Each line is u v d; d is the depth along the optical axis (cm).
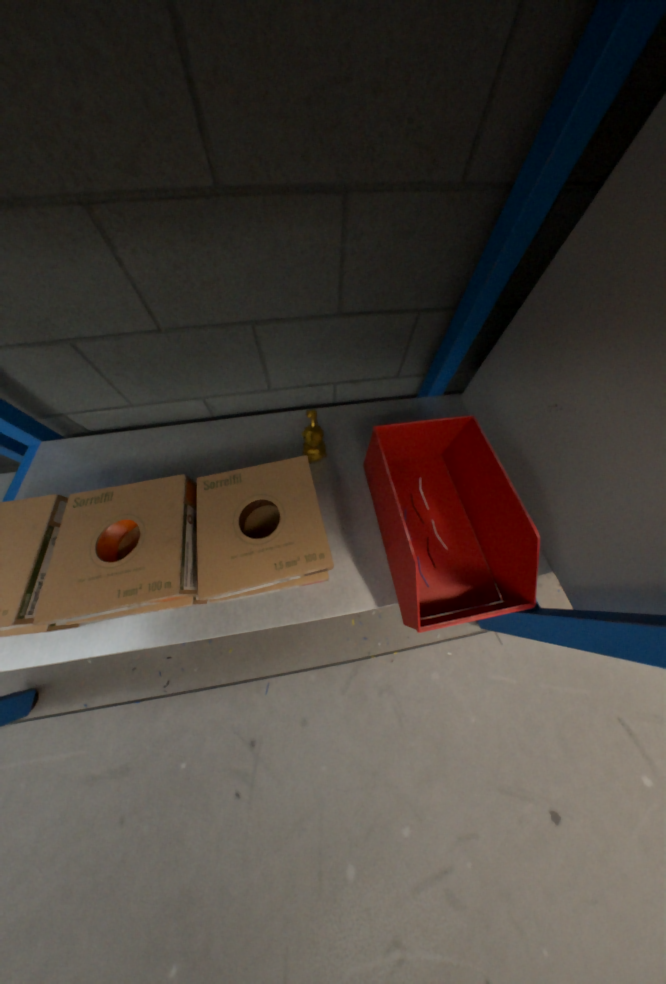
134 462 57.8
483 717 52.4
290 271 44.8
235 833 43.9
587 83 25.7
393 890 41.1
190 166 31.8
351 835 44.1
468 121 32.0
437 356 62.3
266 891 40.8
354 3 24.0
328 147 32.3
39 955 37.1
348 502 54.1
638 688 54.9
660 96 32.2
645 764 48.9
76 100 26.2
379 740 50.5
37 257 37.0
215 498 41.2
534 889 41.2
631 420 33.0
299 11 23.9
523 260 48.9
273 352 59.3
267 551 37.4
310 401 76.7
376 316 55.3
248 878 41.4
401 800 46.4
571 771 48.4
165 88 26.5
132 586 34.6
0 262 36.6
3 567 35.3
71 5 21.9
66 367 53.5
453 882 41.6
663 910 40.2
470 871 42.2
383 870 42.1
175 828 44.0
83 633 41.5
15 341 46.9
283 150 31.9
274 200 36.1
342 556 48.7
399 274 48.1
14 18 21.9
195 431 62.4
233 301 47.7
